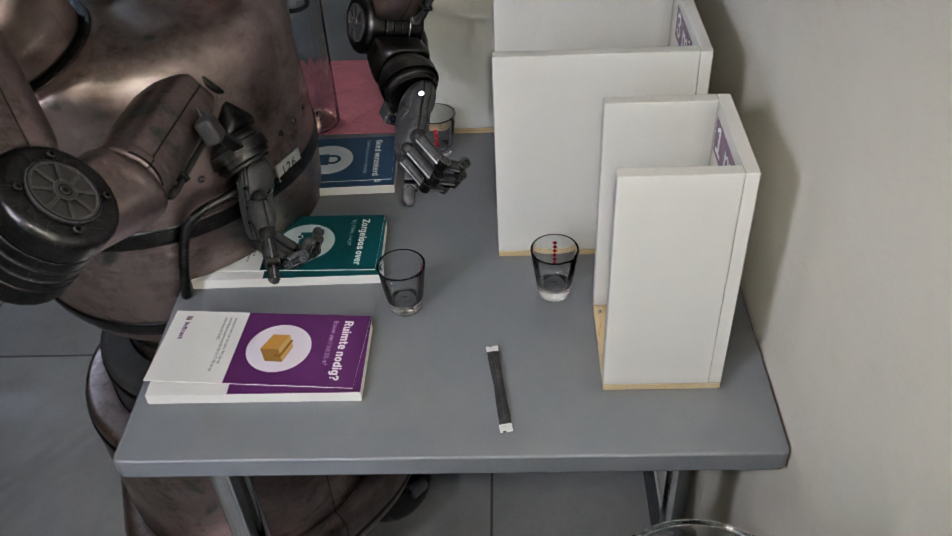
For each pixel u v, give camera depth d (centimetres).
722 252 75.1
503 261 101.8
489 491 171.1
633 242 74.6
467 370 89.2
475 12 111.4
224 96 91.8
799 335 77.9
